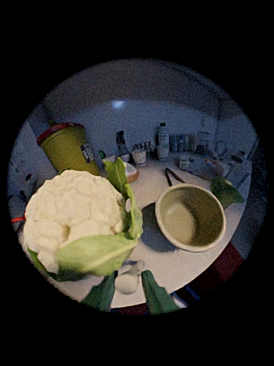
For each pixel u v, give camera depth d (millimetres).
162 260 93
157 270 80
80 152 216
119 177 129
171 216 148
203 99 261
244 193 120
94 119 263
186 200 152
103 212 60
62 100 116
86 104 190
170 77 152
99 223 51
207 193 106
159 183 256
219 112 344
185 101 286
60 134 123
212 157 360
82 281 57
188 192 138
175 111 341
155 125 392
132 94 224
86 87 125
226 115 294
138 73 131
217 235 55
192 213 138
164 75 144
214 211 89
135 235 59
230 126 328
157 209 107
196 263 69
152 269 83
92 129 295
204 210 116
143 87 201
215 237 55
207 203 109
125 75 131
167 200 144
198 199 128
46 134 90
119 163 109
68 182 55
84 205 52
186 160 295
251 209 497
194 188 125
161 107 310
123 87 183
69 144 163
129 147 446
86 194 61
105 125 308
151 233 140
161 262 90
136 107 286
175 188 135
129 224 93
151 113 330
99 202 62
